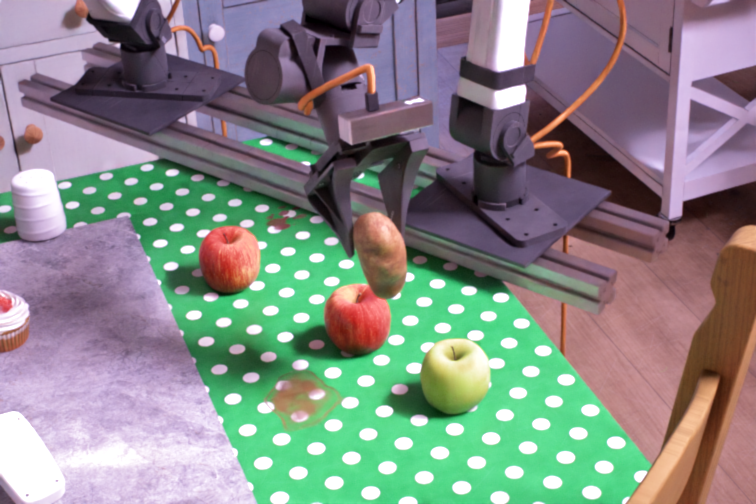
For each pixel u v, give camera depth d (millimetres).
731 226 3207
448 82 3849
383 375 1596
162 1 2631
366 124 1396
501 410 1538
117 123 2021
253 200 1918
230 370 1616
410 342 1644
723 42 2944
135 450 1506
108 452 1505
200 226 1870
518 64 1678
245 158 1929
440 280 1744
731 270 1193
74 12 2583
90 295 1746
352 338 1603
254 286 1751
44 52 2602
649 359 2826
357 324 1595
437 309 1695
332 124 1476
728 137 3061
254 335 1668
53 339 1675
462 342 1535
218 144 1974
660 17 2935
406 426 1523
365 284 1744
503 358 1612
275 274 1770
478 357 1515
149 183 1967
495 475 1454
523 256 1694
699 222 3226
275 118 2035
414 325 1671
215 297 1735
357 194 1839
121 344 1661
